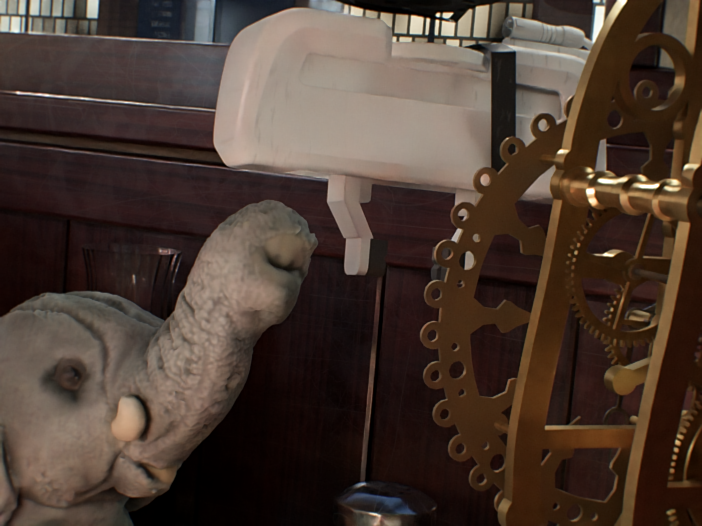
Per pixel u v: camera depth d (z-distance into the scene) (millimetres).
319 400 1002
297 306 1007
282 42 667
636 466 443
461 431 529
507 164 522
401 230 953
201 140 1034
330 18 674
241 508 1042
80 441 618
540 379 512
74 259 1112
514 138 521
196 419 611
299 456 1013
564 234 508
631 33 507
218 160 1045
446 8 736
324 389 999
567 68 737
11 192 1132
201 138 1034
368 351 979
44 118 1110
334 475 999
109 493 660
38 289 1133
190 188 1041
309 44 678
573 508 908
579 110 503
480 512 942
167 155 1068
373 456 982
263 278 592
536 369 511
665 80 895
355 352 985
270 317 603
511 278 914
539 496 518
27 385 622
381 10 785
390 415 973
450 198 933
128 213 1072
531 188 730
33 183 1120
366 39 683
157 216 1058
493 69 710
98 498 658
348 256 713
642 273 504
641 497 443
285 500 1021
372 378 980
